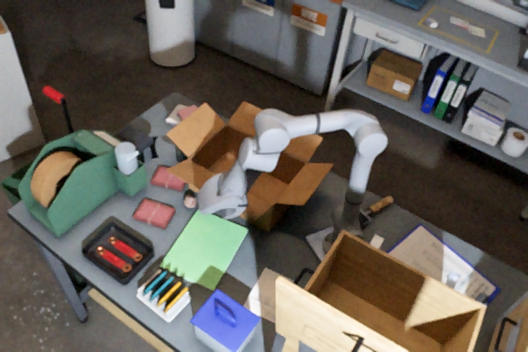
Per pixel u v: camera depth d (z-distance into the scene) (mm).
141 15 3724
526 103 2698
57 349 1751
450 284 992
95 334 1817
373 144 928
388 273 1016
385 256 986
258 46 3162
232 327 1001
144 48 3380
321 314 588
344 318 558
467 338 888
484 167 2800
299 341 782
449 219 2460
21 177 1760
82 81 3021
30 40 3346
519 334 922
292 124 879
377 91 2831
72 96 2897
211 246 1255
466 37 2192
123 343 1805
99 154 1239
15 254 2035
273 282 1205
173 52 3122
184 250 1237
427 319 1039
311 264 1257
